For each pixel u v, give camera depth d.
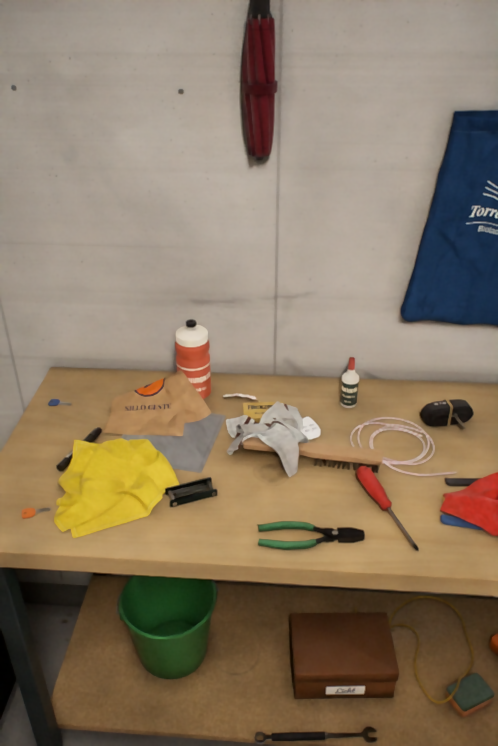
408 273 1.462
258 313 1.542
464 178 1.298
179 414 1.465
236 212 1.420
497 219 1.335
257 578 1.157
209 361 1.508
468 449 1.388
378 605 1.877
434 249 1.384
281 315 1.541
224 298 1.529
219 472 1.336
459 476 1.321
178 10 1.228
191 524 1.221
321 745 1.566
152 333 1.593
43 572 2.074
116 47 1.269
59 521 1.222
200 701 1.650
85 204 1.437
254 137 1.276
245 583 2.028
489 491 1.238
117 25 1.249
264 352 1.596
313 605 1.879
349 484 1.305
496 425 1.454
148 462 1.337
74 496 1.250
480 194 1.310
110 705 1.643
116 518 1.233
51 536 1.200
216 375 1.622
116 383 1.597
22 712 1.860
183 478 1.323
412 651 1.758
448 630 1.810
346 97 1.284
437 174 1.346
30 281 1.545
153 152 1.367
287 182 1.378
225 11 1.223
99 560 1.164
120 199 1.425
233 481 1.314
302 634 1.686
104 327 1.594
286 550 1.169
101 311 1.572
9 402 1.735
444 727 1.592
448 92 1.265
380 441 1.412
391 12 1.203
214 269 1.493
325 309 1.524
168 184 1.400
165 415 1.470
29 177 1.415
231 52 1.258
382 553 1.162
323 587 2.011
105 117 1.338
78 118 1.343
